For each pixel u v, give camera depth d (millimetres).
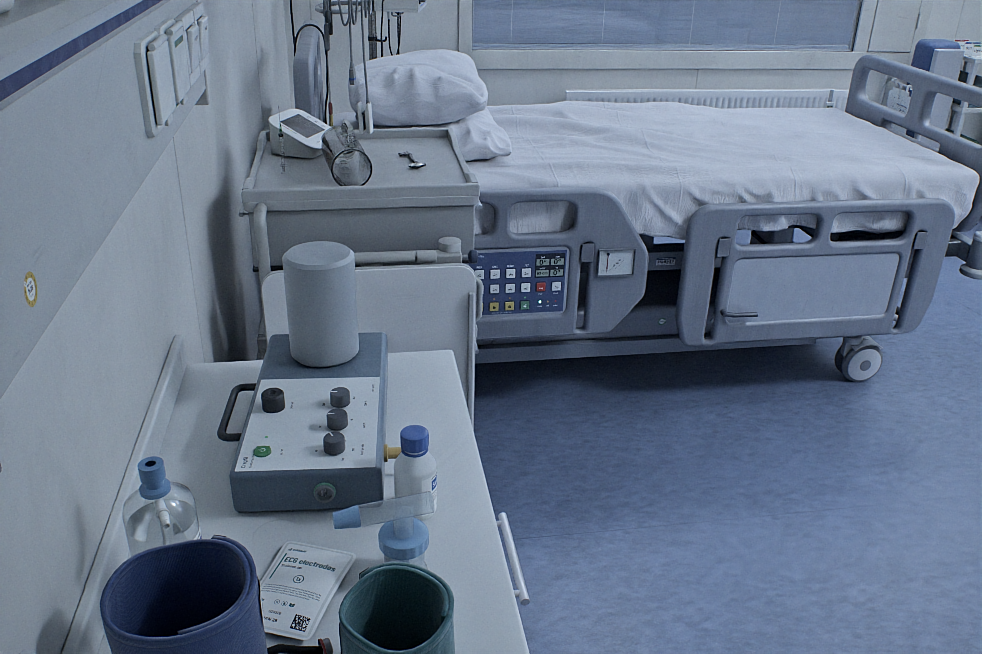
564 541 2204
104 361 906
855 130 2996
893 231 2627
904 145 2834
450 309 1578
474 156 2476
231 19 2063
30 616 670
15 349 447
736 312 2608
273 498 961
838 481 2459
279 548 926
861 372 2938
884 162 2615
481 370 2985
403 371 1275
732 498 2379
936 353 3180
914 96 2936
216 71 1788
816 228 2537
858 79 3269
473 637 822
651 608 2002
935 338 3290
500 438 2615
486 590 878
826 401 2854
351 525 837
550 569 2111
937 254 2625
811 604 2023
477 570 904
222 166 1813
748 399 2854
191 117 1479
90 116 598
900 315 2723
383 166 1758
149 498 781
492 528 965
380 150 1865
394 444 1107
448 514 985
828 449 2602
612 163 2463
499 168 2460
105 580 823
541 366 3020
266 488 954
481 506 999
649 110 3123
